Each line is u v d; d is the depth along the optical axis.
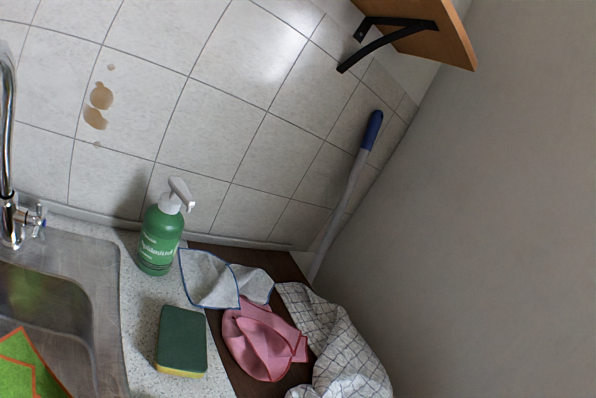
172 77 0.308
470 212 0.458
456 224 0.478
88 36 0.204
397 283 0.552
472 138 0.482
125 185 0.351
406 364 0.461
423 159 0.576
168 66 0.296
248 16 0.309
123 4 0.208
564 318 0.225
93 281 0.252
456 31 0.267
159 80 0.300
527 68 0.370
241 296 0.409
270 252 0.595
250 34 0.328
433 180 0.544
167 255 0.334
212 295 0.355
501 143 0.424
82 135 0.271
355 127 0.533
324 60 0.411
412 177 0.590
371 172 0.645
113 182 0.336
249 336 0.316
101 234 0.332
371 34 0.429
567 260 0.260
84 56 0.216
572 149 0.282
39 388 0.113
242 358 0.287
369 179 0.657
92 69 0.234
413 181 0.586
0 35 0.090
